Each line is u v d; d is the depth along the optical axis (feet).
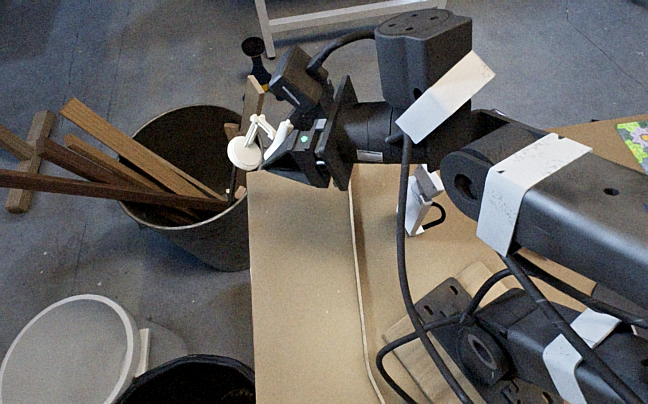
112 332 3.916
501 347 1.081
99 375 3.865
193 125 4.001
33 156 5.591
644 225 0.537
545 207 0.634
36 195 5.468
